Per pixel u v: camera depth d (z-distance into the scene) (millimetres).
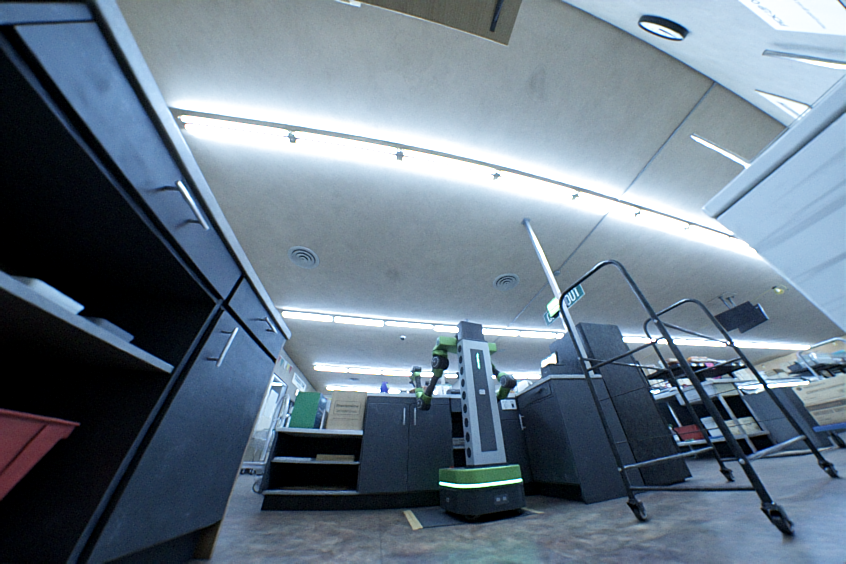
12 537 321
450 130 2460
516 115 2349
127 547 417
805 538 518
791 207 435
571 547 739
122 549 407
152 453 483
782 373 10179
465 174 2869
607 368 2031
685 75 2014
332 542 898
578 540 793
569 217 3413
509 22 1166
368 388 10278
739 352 1403
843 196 365
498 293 4889
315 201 3065
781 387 2129
